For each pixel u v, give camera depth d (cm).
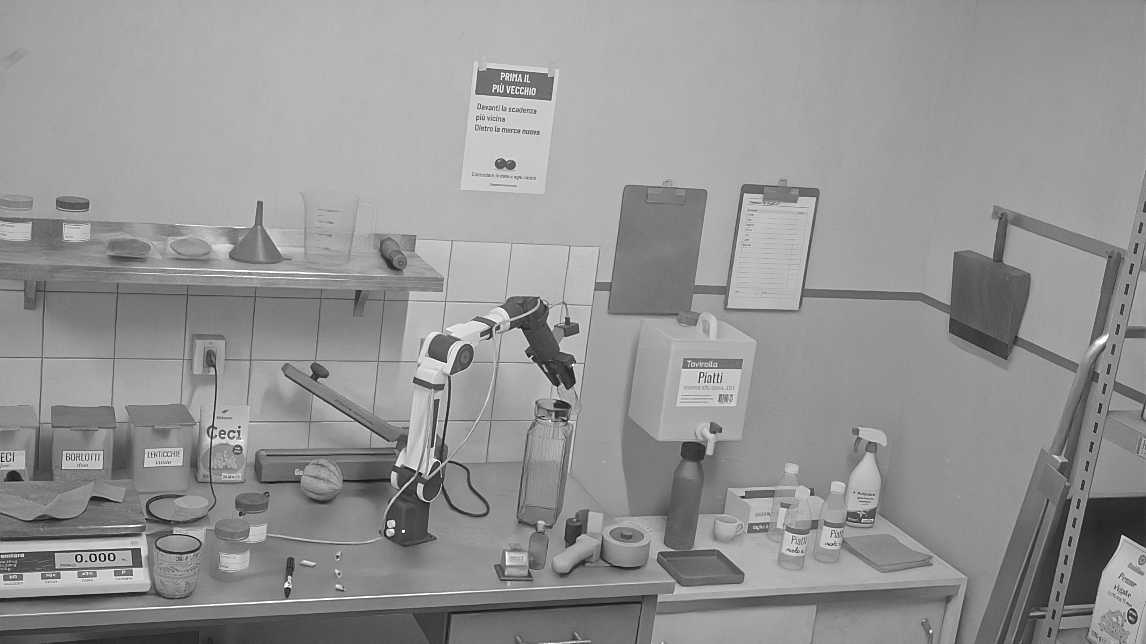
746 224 380.3
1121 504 299.8
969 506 386.9
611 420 383.5
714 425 355.8
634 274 372.5
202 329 338.0
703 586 354.9
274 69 327.8
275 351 345.7
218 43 321.9
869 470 401.2
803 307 395.3
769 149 378.3
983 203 384.2
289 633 367.0
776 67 372.6
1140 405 332.6
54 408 322.9
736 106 371.5
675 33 360.1
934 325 402.1
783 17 369.4
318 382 341.7
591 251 368.1
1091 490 346.2
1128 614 279.4
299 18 326.7
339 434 357.3
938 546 398.6
